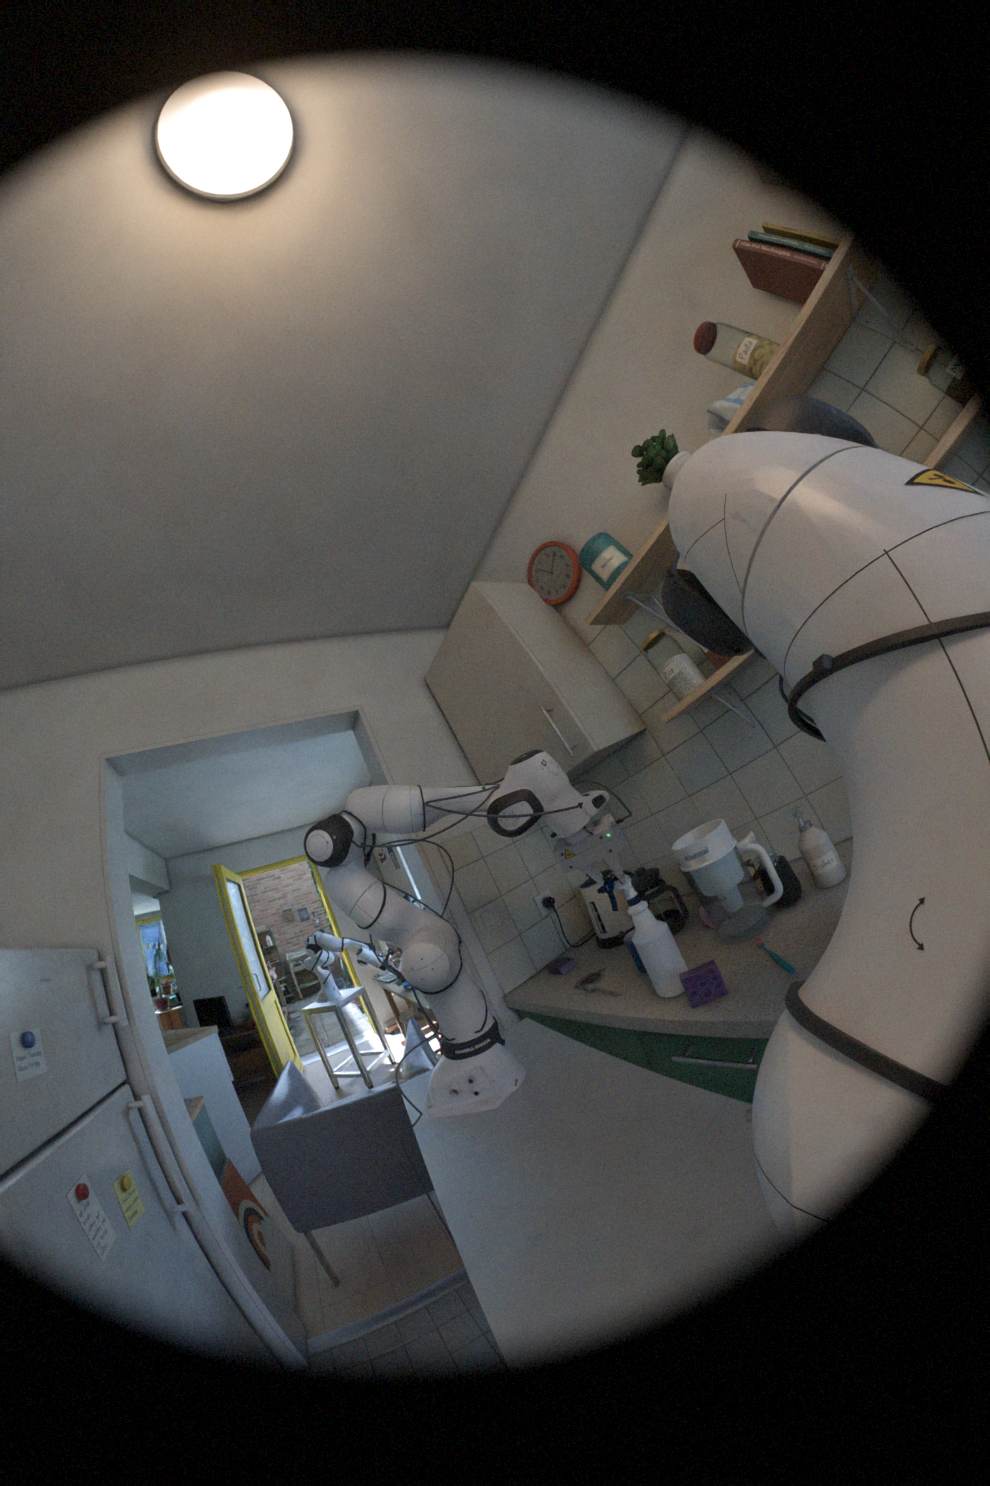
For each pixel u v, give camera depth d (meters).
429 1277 0.358
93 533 0.760
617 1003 0.555
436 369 0.749
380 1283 0.354
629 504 0.850
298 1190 0.559
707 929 0.605
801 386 0.317
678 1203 0.116
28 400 0.414
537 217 0.390
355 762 2.916
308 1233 0.479
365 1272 0.402
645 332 0.575
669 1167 0.164
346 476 0.969
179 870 3.209
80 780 0.918
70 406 0.480
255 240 0.358
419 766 1.317
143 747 1.051
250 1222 0.505
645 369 0.634
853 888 0.054
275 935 6.332
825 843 0.409
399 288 0.533
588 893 0.950
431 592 1.577
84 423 0.529
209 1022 2.342
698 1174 0.135
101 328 0.383
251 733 1.231
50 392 0.430
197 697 1.223
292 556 1.148
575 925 1.083
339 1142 0.673
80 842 0.820
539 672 0.968
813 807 0.532
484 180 0.307
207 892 3.179
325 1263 0.408
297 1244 0.537
